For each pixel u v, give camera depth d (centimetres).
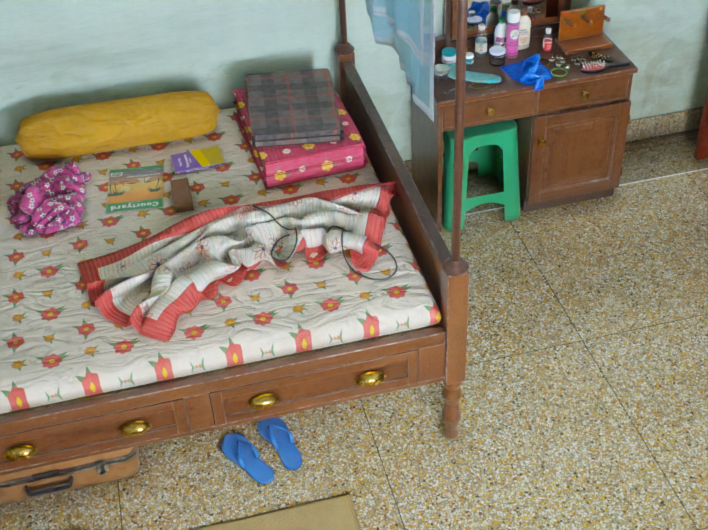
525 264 435.3
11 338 326.2
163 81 425.5
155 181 387.9
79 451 324.6
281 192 379.7
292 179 382.4
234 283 340.9
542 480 348.7
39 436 316.6
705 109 468.9
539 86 418.0
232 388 324.0
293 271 344.6
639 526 332.8
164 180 389.4
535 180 447.7
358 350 326.9
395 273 341.2
